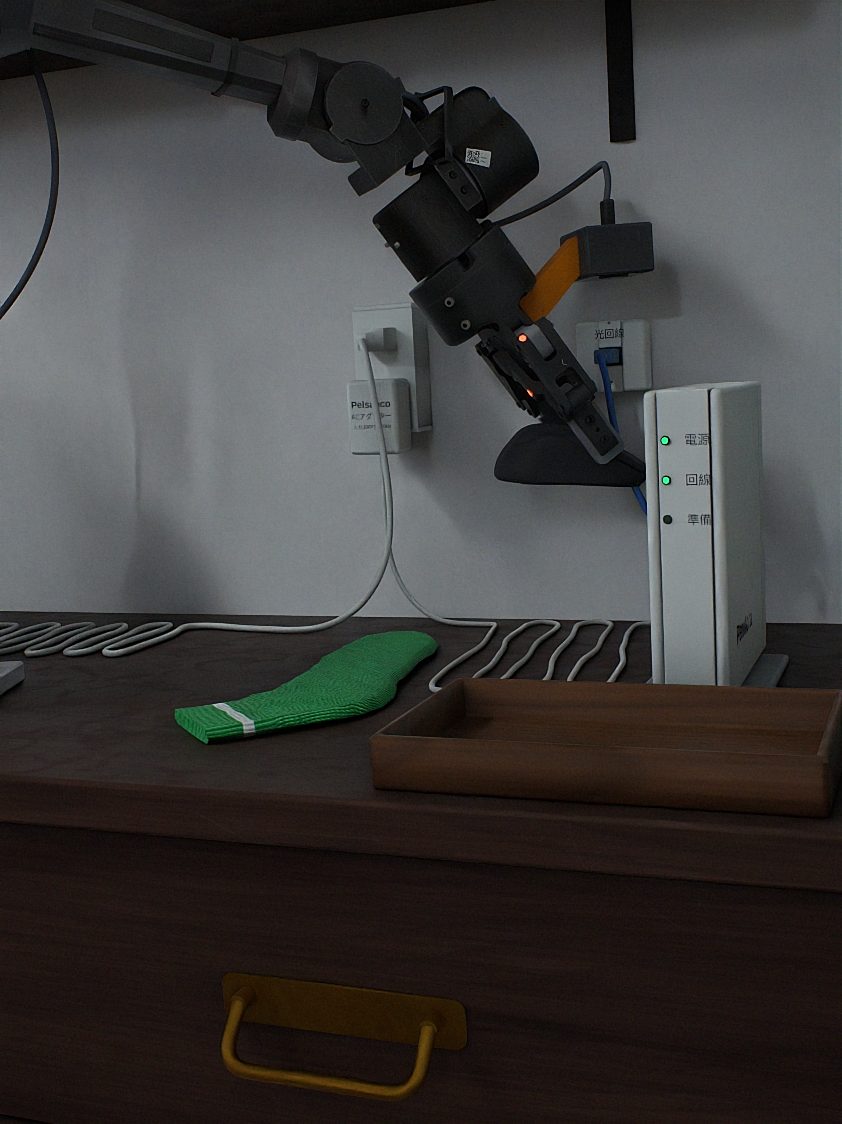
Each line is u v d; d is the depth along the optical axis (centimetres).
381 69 85.1
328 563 108.8
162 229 109.8
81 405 115.1
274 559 110.5
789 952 54.9
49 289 114.6
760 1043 55.9
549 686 69.4
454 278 87.1
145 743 71.3
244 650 94.9
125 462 114.3
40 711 79.9
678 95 93.8
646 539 99.1
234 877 64.1
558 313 99.0
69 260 113.4
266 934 63.9
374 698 75.4
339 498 107.6
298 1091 64.5
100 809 64.9
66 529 117.5
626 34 94.0
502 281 87.5
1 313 79.6
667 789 56.1
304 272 105.9
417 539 105.7
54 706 81.0
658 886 56.5
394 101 85.6
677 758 55.7
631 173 95.7
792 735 64.4
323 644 95.5
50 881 68.1
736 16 91.6
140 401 112.9
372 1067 62.8
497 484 102.6
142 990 67.0
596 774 57.1
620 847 55.6
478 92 88.1
